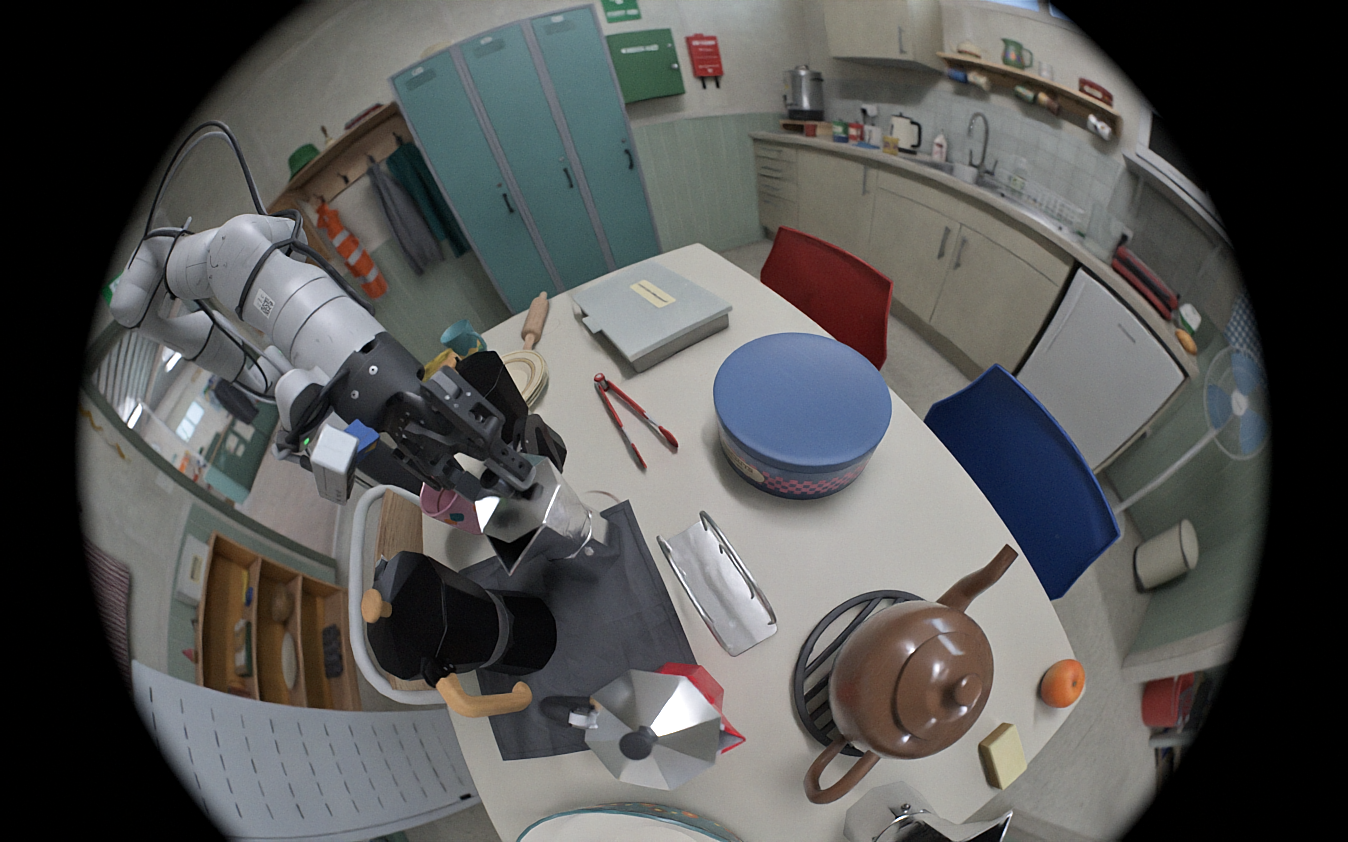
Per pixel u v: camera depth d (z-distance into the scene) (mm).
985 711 182
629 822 190
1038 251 546
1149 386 289
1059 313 578
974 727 177
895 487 348
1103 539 191
